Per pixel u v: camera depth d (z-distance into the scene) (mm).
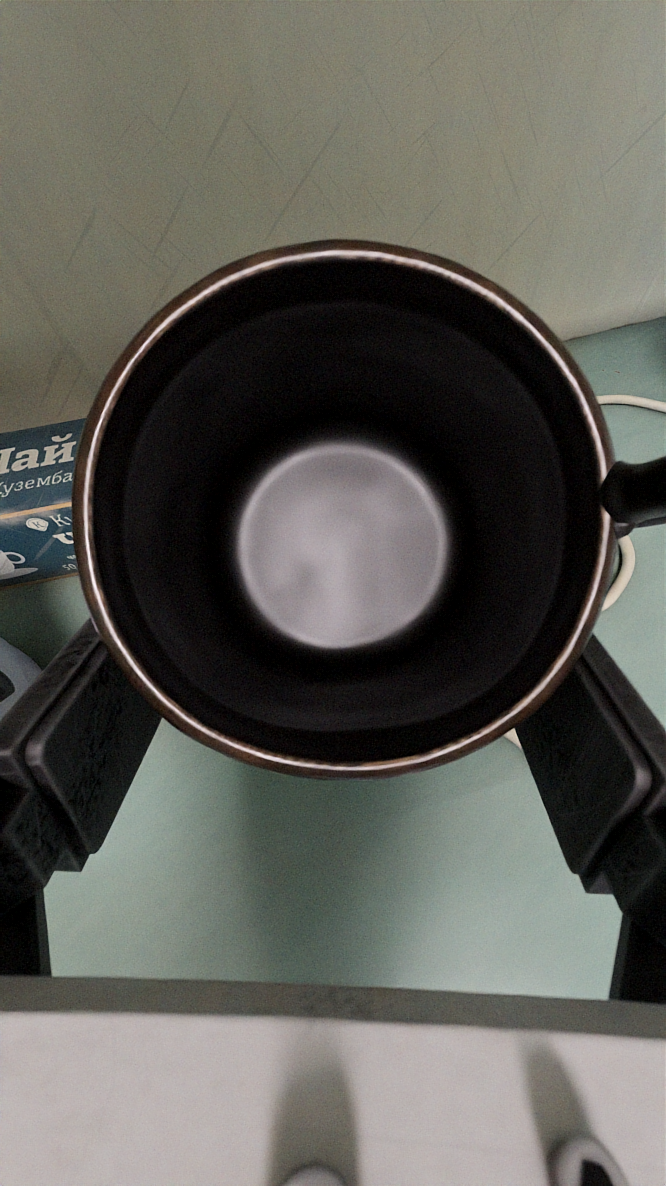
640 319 360
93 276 242
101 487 70
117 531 76
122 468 75
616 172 267
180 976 174
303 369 104
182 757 215
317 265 69
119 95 192
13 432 252
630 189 277
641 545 257
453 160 241
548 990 164
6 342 258
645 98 241
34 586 273
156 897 187
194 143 210
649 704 212
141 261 242
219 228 239
